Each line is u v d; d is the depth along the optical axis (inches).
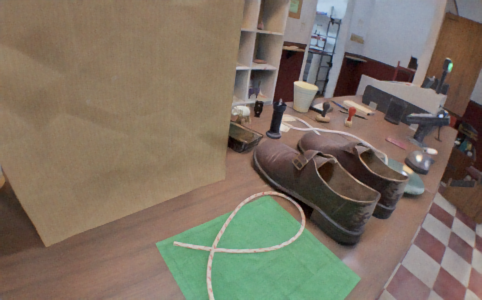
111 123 9.90
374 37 133.39
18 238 9.54
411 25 109.58
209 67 11.91
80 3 6.50
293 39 101.74
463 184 72.02
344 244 12.80
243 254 11.68
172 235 12.18
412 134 32.20
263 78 94.03
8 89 6.08
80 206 10.75
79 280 8.79
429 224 63.80
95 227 11.61
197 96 12.46
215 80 12.50
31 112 7.21
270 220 13.95
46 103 7.48
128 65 9.10
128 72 9.26
